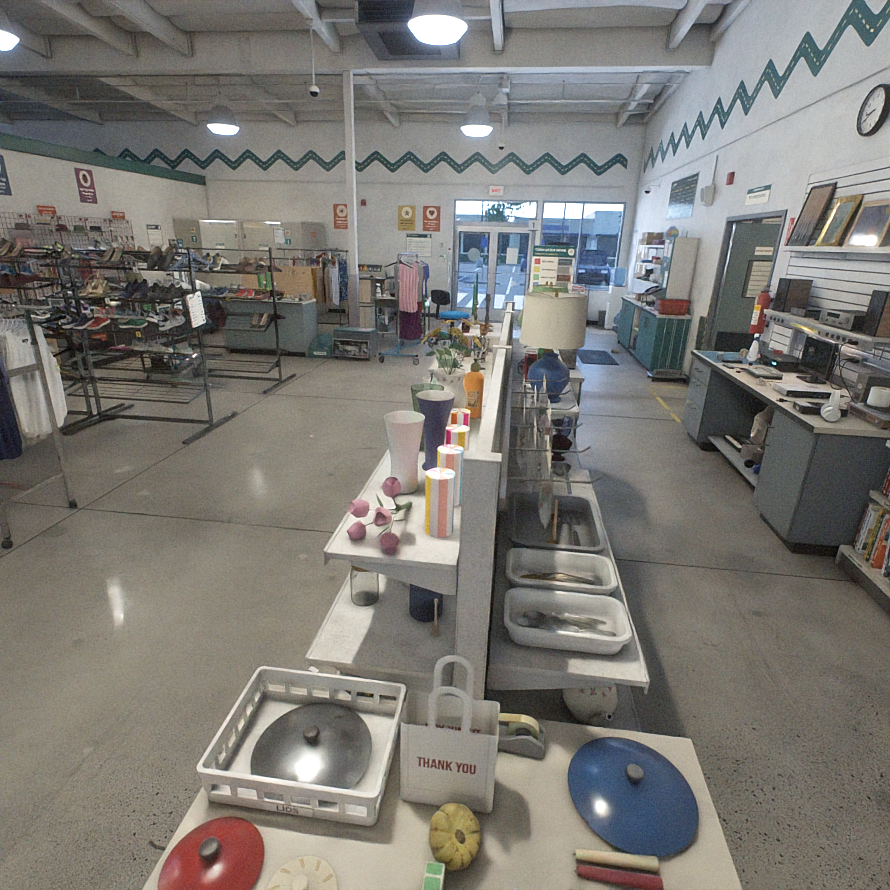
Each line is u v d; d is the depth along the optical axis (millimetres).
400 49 6992
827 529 3323
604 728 1214
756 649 2593
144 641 2528
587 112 11567
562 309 2154
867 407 3238
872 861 1702
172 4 7369
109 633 2572
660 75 9389
